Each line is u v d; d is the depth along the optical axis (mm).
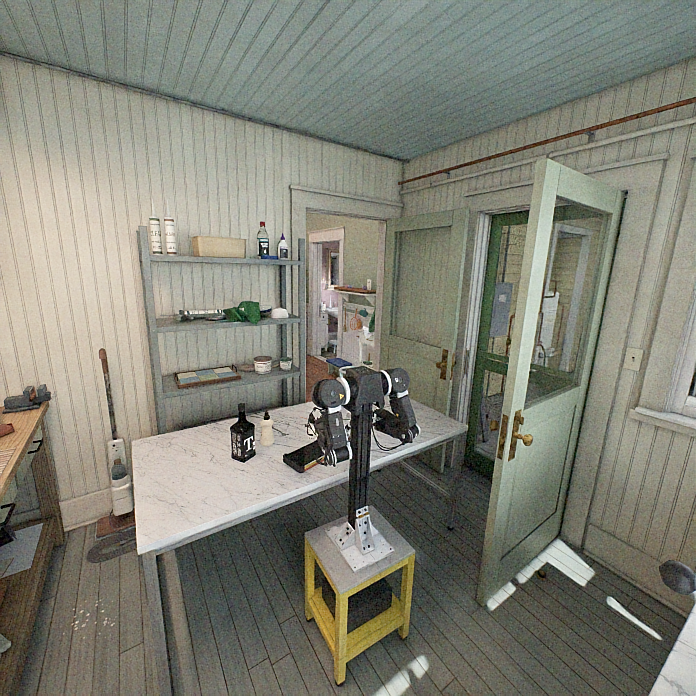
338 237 5025
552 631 1540
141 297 2040
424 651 1445
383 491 2478
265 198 2331
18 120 1617
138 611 1579
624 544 1814
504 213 2332
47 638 1456
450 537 2067
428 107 1942
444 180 2546
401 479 2625
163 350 2165
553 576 1820
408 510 2290
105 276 1923
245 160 2212
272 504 1332
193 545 1957
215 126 2078
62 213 1769
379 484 2558
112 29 1361
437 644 1474
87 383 1976
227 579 1751
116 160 1848
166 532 1133
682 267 1516
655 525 1707
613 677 1370
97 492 2107
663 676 612
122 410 2104
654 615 1626
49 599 1624
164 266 2075
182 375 2125
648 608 1659
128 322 2029
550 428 1698
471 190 2395
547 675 1371
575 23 1261
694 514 1580
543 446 1691
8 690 1119
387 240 2952
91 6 1241
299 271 2191
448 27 1299
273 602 1638
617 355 1752
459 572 1829
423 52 1452
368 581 1276
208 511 1235
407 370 2904
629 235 1662
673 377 1595
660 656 1451
